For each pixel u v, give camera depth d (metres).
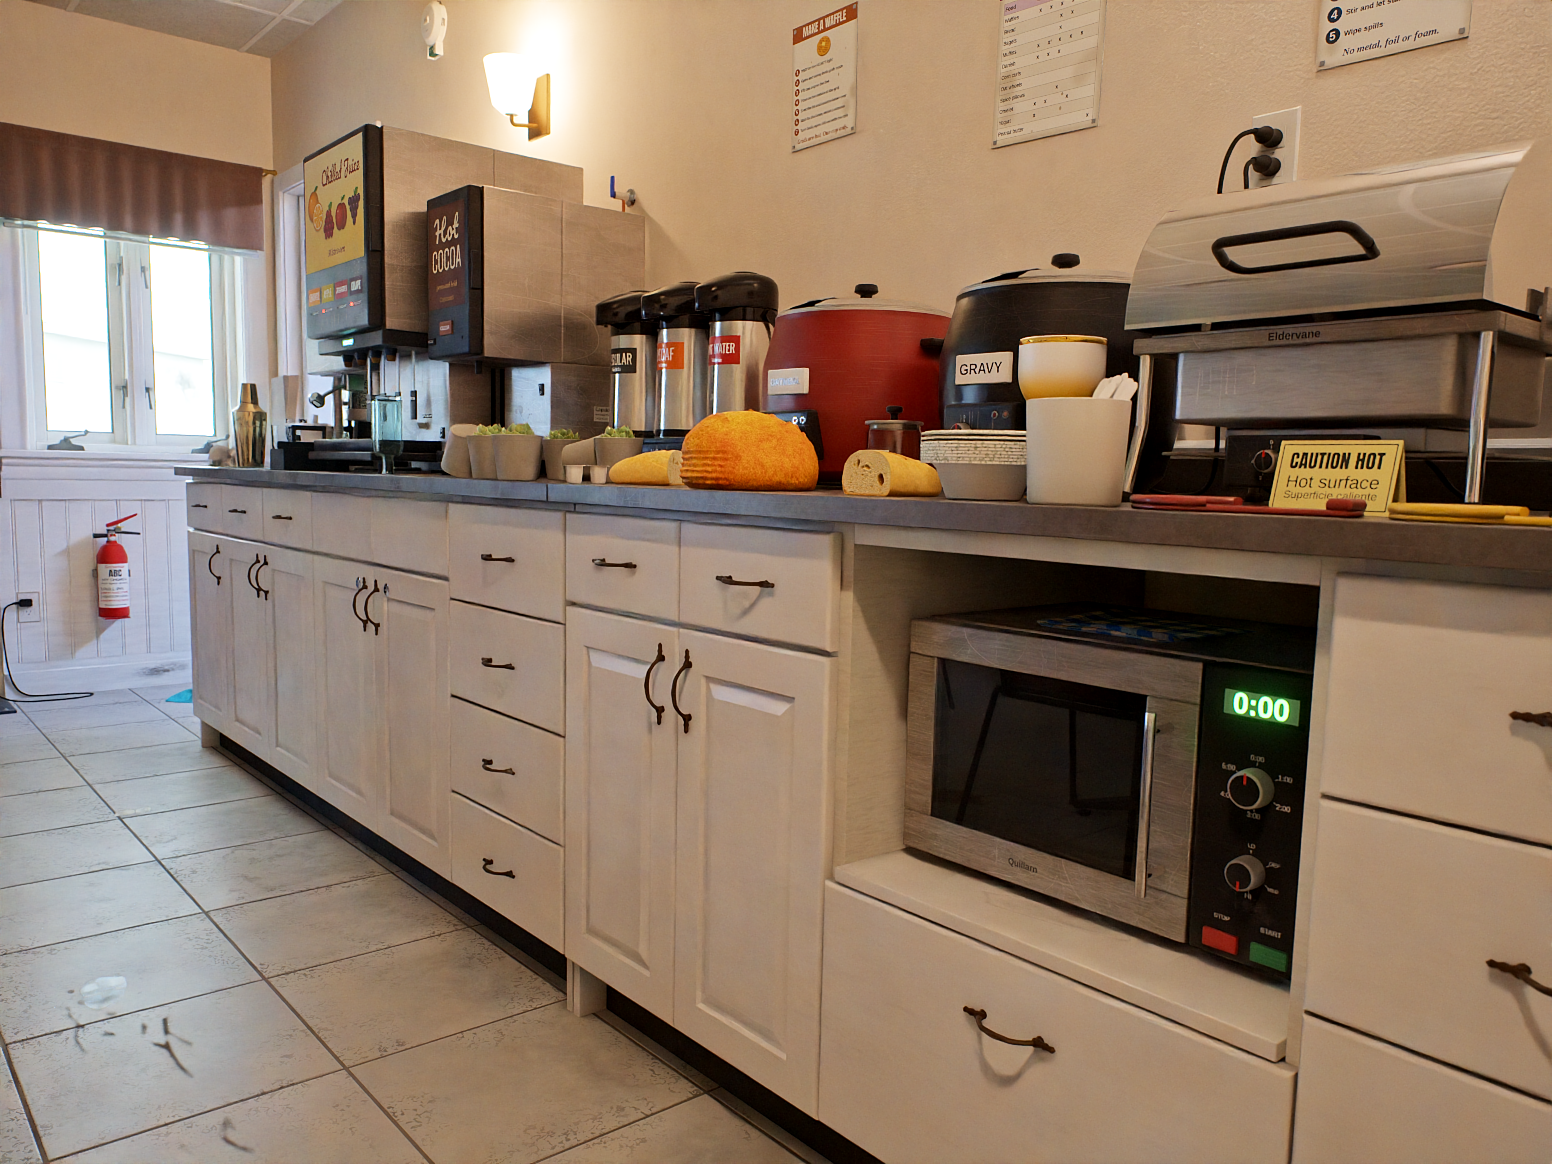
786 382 1.855
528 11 3.200
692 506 1.570
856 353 1.799
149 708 4.340
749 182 2.521
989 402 1.551
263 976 2.118
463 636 2.200
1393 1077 0.937
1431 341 1.137
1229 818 1.140
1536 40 1.393
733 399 2.242
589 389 2.688
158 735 3.923
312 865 2.699
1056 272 1.526
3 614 4.394
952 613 1.496
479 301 2.494
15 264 4.318
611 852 1.836
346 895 2.518
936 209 2.122
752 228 2.521
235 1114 1.668
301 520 2.860
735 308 2.224
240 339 4.884
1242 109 1.674
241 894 2.510
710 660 1.608
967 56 2.049
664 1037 1.883
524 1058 1.844
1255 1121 1.029
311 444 3.051
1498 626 0.861
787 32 2.402
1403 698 0.915
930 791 1.443
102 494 4.579
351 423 3.866
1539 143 1.110
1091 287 1.504
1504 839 0.871
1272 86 1.639
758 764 1.540
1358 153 1.555
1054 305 1.508
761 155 2.486
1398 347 1.160
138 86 4.531
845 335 1.808
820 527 1.453
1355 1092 0.961
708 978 1.654
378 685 2.537
